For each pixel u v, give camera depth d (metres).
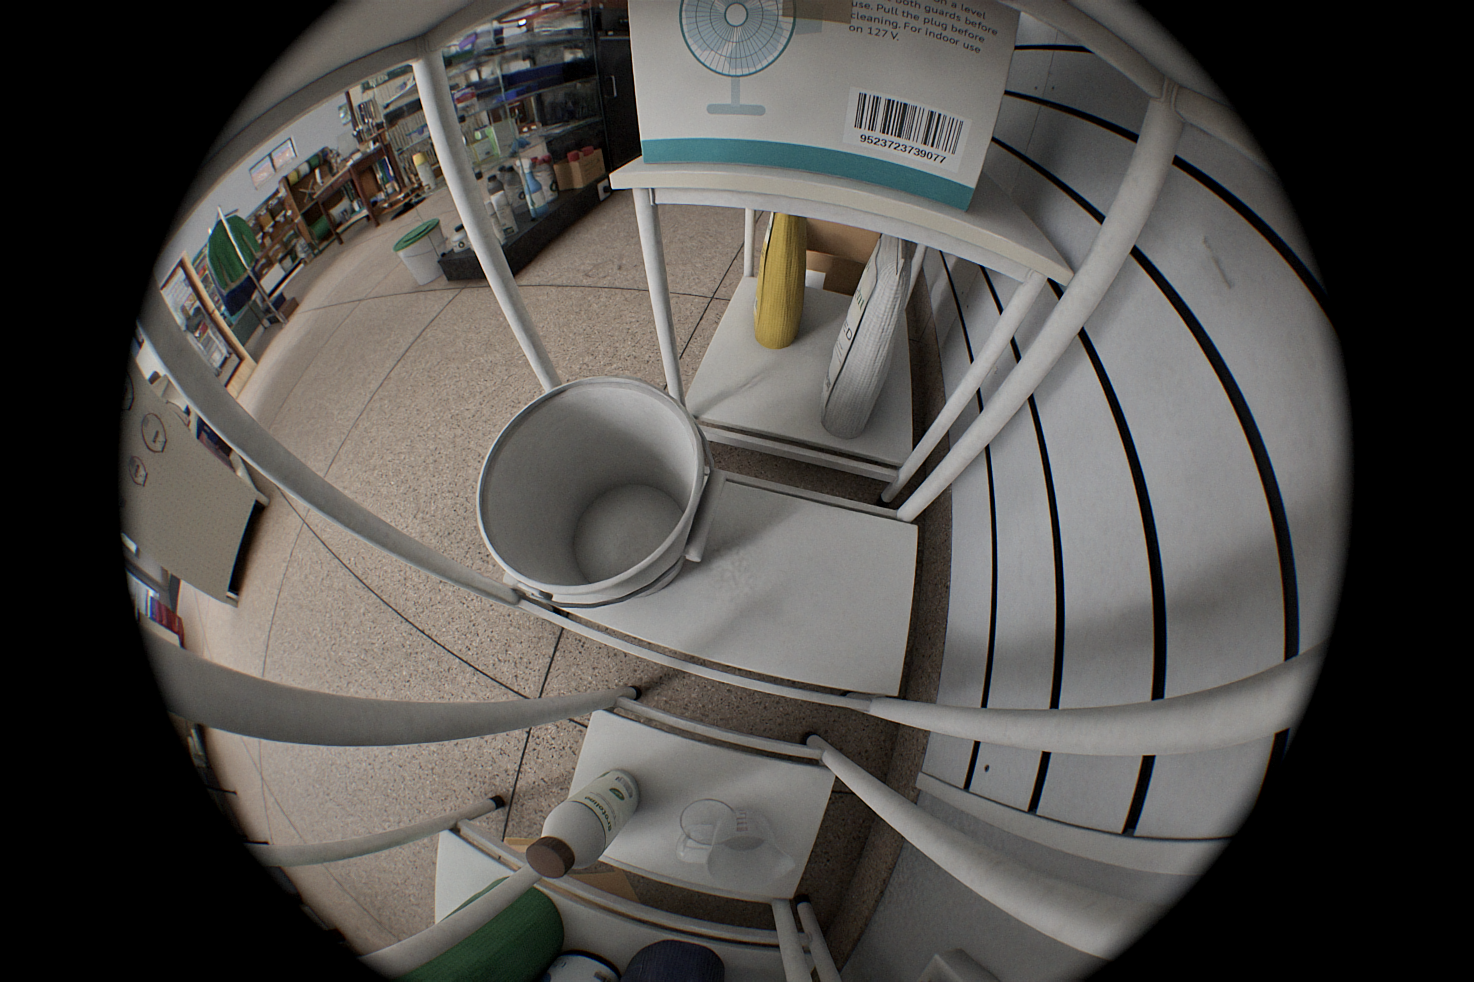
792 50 0.149
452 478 0.675
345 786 0.285
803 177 0.234
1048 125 0.227
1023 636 0.273
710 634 0.411
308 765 0.264
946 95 0.146
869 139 0.201
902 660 0.391
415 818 0.310
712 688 0.506
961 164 0.191
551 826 0.179
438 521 0.625
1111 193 0.164
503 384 0.804
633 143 1.398
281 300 1.358
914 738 0.407
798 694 0.386
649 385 0.346
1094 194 0.191
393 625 0.508
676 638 0.408
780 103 0.192
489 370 0.831
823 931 0.269
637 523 0.468
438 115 0.130
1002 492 0.386
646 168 0.250
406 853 0.249
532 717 0.202
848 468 0.580
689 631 0.412
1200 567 0.097
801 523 0.480
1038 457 0.322
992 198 0.273
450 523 0.624
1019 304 0.260
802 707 0.491
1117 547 0.184
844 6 0.106
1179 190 0.076
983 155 0.176
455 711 0.132
